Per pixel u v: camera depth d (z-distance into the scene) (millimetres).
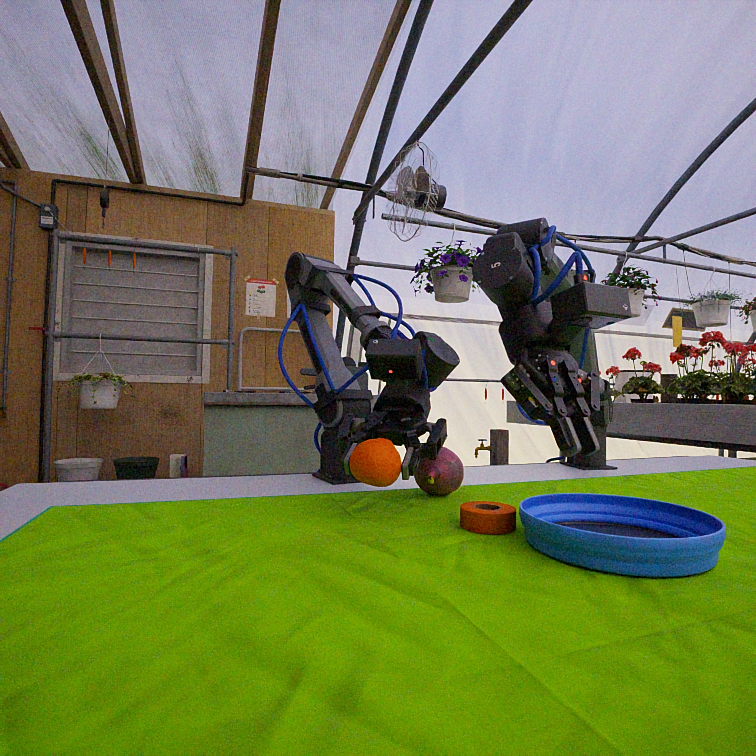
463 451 4061
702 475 873
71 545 427
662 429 1931
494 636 276
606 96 2656
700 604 318
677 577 368
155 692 217
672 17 2279
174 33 2285
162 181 3358
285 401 1408
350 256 3091
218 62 2464
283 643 266
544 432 4339
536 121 2737
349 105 2808
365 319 760
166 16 2197
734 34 2385
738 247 3967
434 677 234
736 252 4010
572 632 281
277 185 3494
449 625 290
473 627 287
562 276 485
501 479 825
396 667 243
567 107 2688
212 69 2502
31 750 176
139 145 2985
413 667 243
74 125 2795
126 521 513
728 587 346
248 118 2854
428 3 2074
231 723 198
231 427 1371
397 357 574
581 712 207
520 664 246
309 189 3565
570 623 292
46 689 215
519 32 2289
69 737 185
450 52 2339
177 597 323
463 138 2758
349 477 779
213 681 227
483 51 1506
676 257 3898
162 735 189
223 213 3378
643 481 807
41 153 2994
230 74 2542
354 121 2853
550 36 2321
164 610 303
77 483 726
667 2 2206
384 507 603
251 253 3436
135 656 247
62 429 2996
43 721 193
